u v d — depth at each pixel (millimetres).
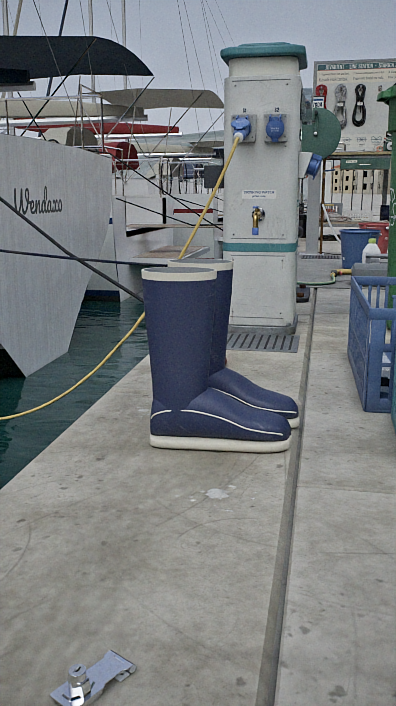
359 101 6888
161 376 1297
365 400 1546
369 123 6919
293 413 1435
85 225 6271
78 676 661
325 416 1524
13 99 7068
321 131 4938
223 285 1411
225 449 1311
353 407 1588
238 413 1305
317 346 2220
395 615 808
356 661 729
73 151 5897
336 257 5142
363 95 6819
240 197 2309
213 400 1306
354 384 1777
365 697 677
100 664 710
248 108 2235
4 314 4747
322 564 919
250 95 2224
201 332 1270
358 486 1162
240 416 1303
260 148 2258
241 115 2198
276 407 1424
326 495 1127
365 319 1586
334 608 821
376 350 1513
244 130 2135
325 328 2512
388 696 678
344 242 4343
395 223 2337
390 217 2395
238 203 2315
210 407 1301
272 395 1452
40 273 5321
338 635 771
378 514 1061
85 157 6194
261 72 2215
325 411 1559
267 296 2372
